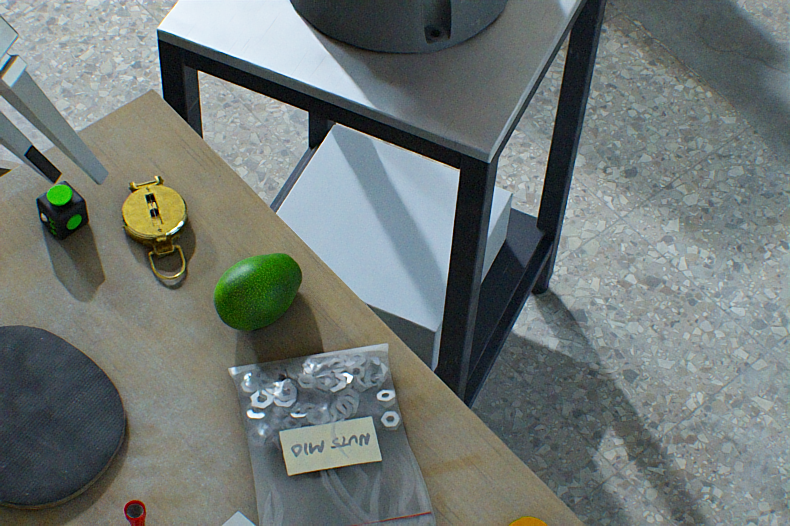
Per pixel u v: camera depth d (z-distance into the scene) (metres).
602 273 2.363
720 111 2.553
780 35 2.658
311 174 2.130
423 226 2.087
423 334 2.010
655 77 2.590
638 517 2.135
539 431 2.207
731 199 2.451
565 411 2.227
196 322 1.359
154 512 1.255
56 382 1.307
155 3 2.646
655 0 2.691
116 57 2.574
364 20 1.637
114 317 1.358
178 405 1.312
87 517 1.249
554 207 2.171
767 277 2.369
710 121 2.540
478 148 1.590
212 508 1.259
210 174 1.450
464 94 1.629
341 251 2.060
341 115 1.645
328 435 1.273
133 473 1.274
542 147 2.496
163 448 1.288
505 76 1.645
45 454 1.269
